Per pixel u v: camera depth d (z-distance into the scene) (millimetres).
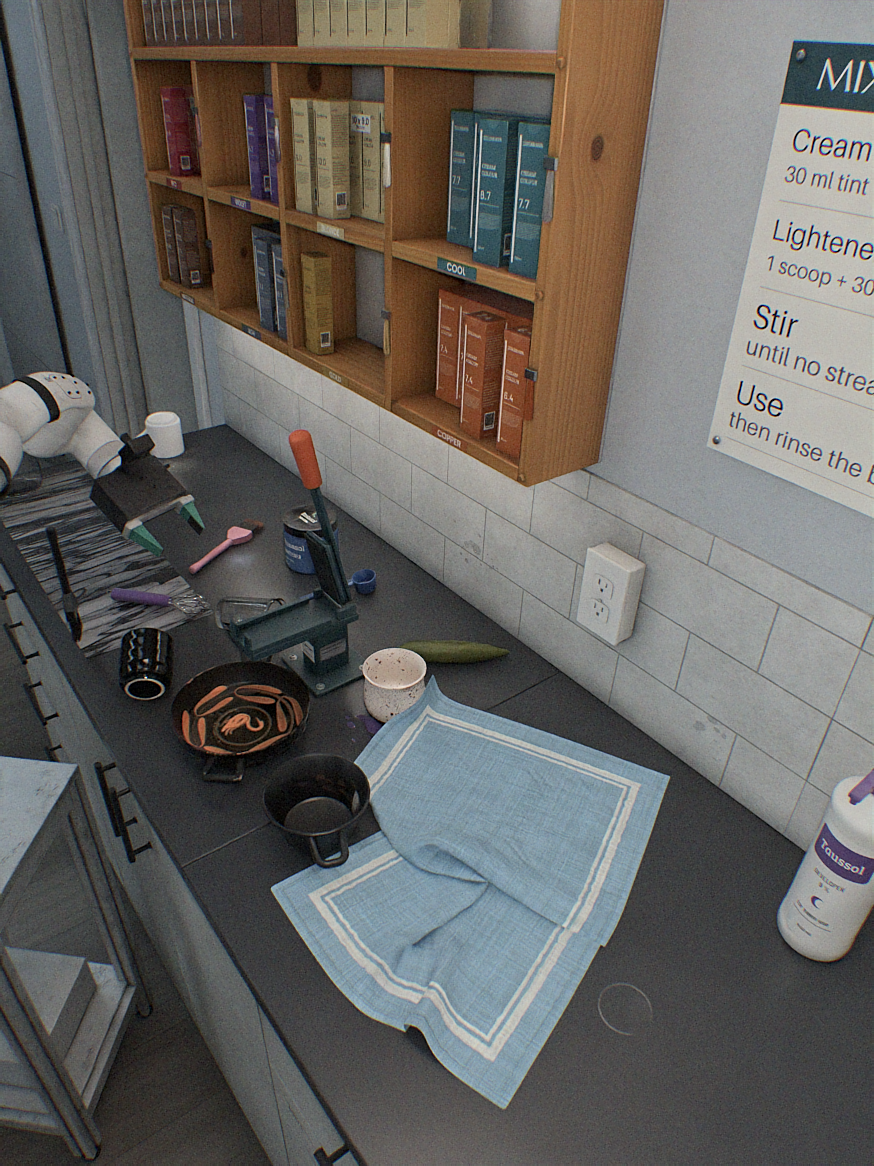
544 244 846
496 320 985
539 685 1241
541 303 877
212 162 1416
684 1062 774
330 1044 782
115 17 2289
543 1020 806
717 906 923
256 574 1476
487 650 1268
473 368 1023
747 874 961
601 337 953
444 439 1101
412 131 996
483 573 1353
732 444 893
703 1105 740
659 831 1013
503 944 877
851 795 695
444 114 1012
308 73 1164
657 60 809
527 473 987
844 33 668
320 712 1178
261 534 1595
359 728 1153
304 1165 1089
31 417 1144
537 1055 778
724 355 870
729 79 763
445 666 1273
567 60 746
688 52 786
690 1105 740
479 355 1006
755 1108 738
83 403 1230
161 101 1573
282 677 1180
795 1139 715
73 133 2401
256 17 1223
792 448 836
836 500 815
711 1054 781
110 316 2723
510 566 1288
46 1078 1266
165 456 1868
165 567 1484
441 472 1356
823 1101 743
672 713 1101
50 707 1840
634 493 1040
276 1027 803
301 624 1173
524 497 1206
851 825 763
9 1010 1147
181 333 2876
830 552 845
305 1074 766
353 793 1014
